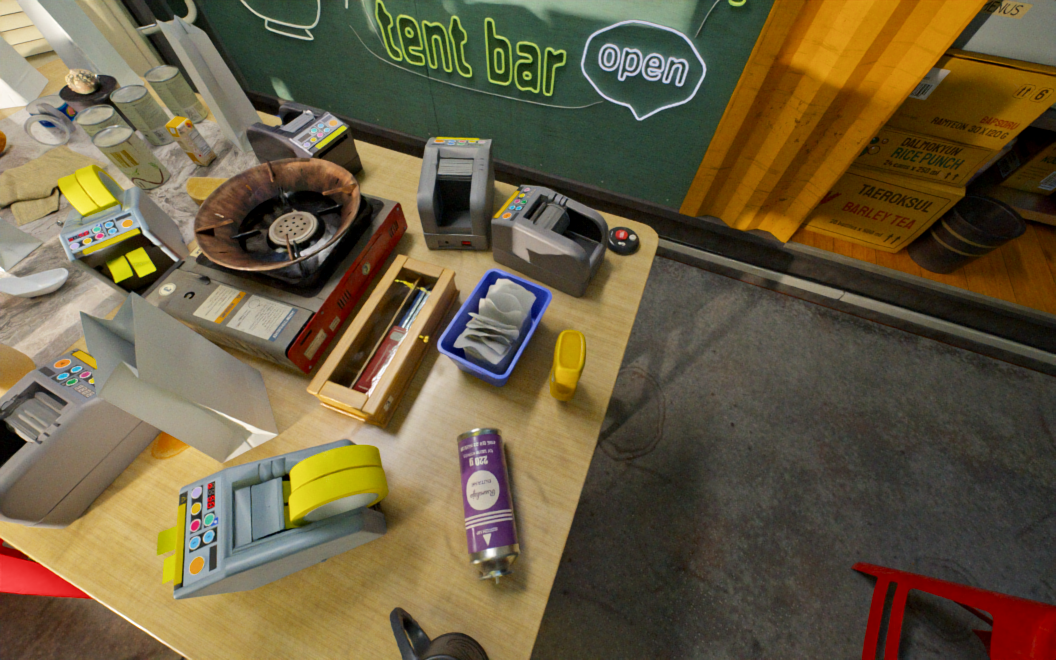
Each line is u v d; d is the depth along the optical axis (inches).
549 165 66.15
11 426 20.59
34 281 29.62
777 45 41.79
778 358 60.83
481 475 20.95
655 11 44.16
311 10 60.44
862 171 51.91
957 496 50.76
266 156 35.43
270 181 29.61
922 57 38.68
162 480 23.03
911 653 42.38
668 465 52.22
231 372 23.25
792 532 48.29
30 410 20.60
